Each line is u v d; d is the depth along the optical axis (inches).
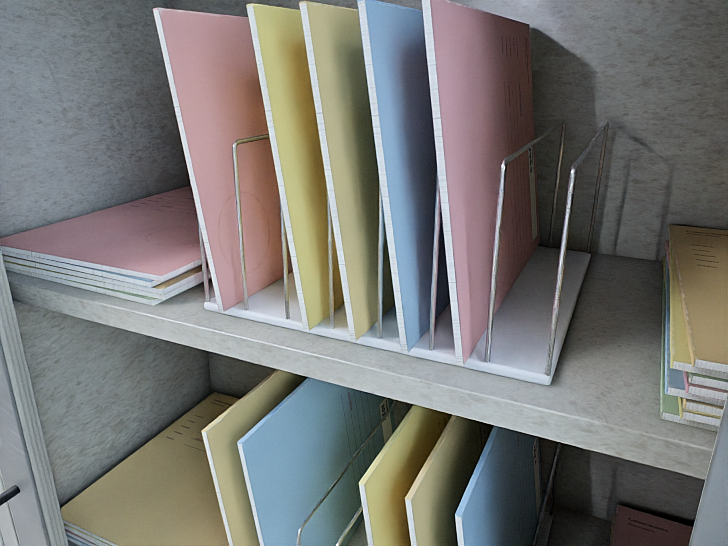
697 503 27.96
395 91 15.62
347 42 16.56
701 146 23.24
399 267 15.92
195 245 23.40
